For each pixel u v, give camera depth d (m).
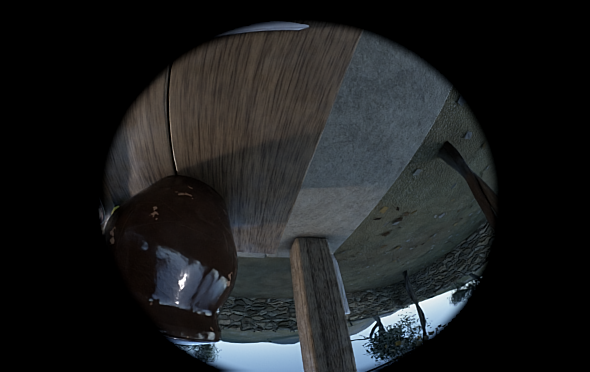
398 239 2.162
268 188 0.201
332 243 0.656
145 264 0.078
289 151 0.167
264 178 0.189
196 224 0.121
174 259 0.093
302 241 0.569
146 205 0.101
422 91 0.241
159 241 0.090
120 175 0.147
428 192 1.449
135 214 0.091
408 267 3.677
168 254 0.091
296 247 0.557
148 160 0.145
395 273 3.867
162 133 0.127
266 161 0.173
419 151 1.069
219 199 0.186
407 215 1.672
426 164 1.170
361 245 2.106
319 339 0.332
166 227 0.099
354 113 0.285
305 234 0.581
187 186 0.151
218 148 0.153
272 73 0.108
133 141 0.122
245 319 3.554
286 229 0.545
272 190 0.204
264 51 0.092
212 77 0.101
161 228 0.096
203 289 0.104
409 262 3.298
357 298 4.748
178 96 0.105
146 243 0.084
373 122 0.300
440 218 1.923
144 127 0.116
